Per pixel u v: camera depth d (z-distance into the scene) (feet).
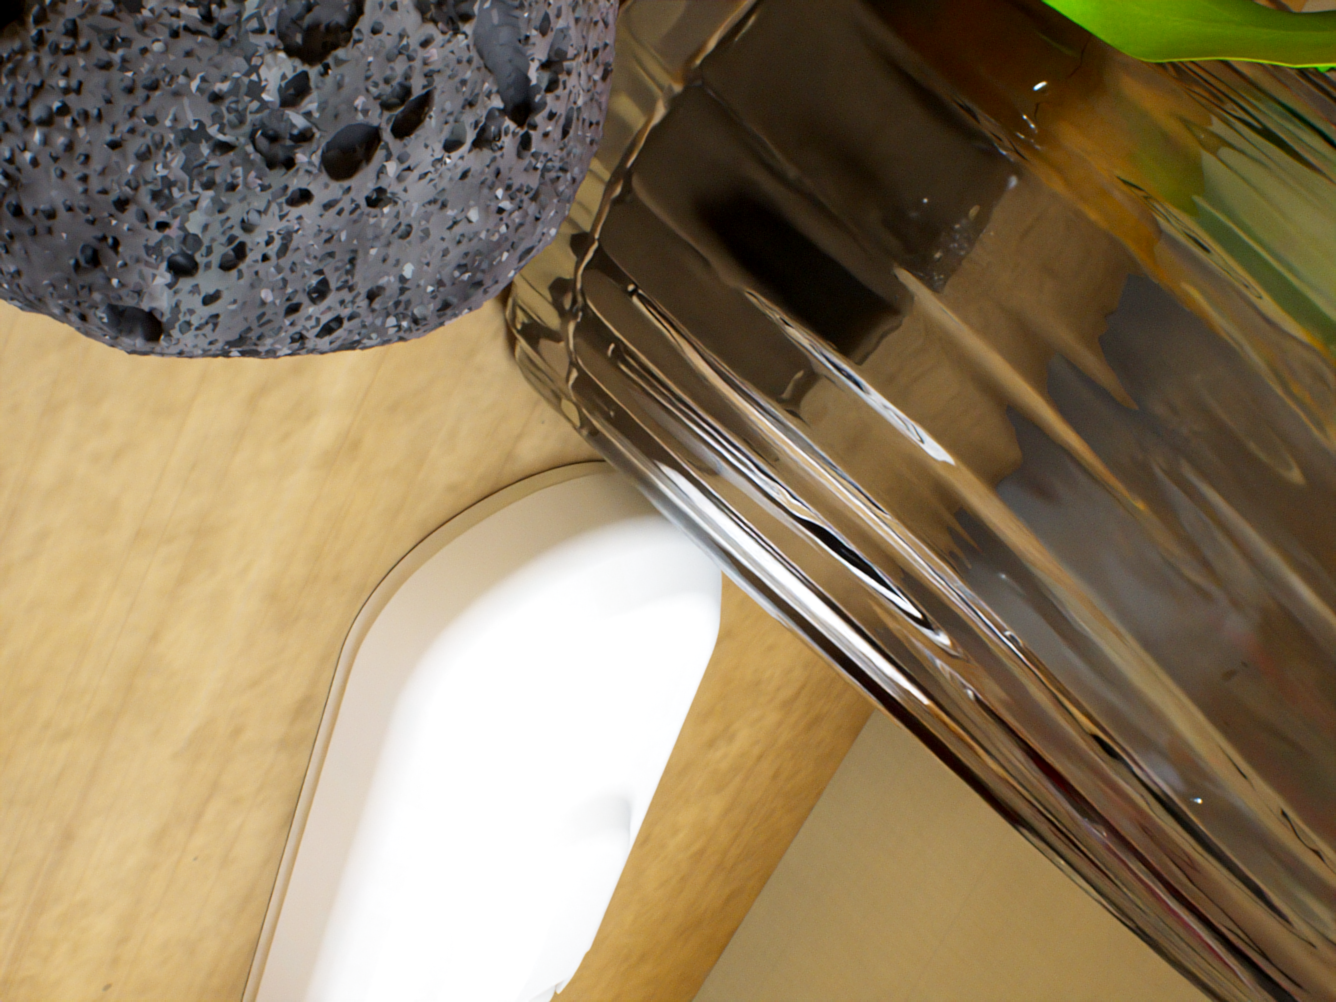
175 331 0.587
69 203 0.564
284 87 0.562
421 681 0.953
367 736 0.980
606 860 1.066
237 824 1.010
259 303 0.600
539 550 0.962
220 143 0.560
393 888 1.011
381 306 0.632
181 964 1.050
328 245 0.601
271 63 0.550
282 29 0.560
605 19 0.665
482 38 0.610
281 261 0.595
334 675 0.987
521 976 1.081
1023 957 1.368
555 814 1.034
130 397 0.805
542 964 1.088
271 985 1.080
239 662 0.939
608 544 0.974
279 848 1.043
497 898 1.027
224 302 0.589
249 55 0.546
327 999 1.056
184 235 0.569
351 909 1.023
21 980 0.978
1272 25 0.761
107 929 0.996
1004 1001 1.378
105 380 0.792
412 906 1.017
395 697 0.961
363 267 0.615
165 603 0.886
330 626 0.964
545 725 0.988
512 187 0.639
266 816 1.020
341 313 0.622
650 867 1.296
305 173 0.577
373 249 0.614
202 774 0.970
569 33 0.639
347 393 0.879
